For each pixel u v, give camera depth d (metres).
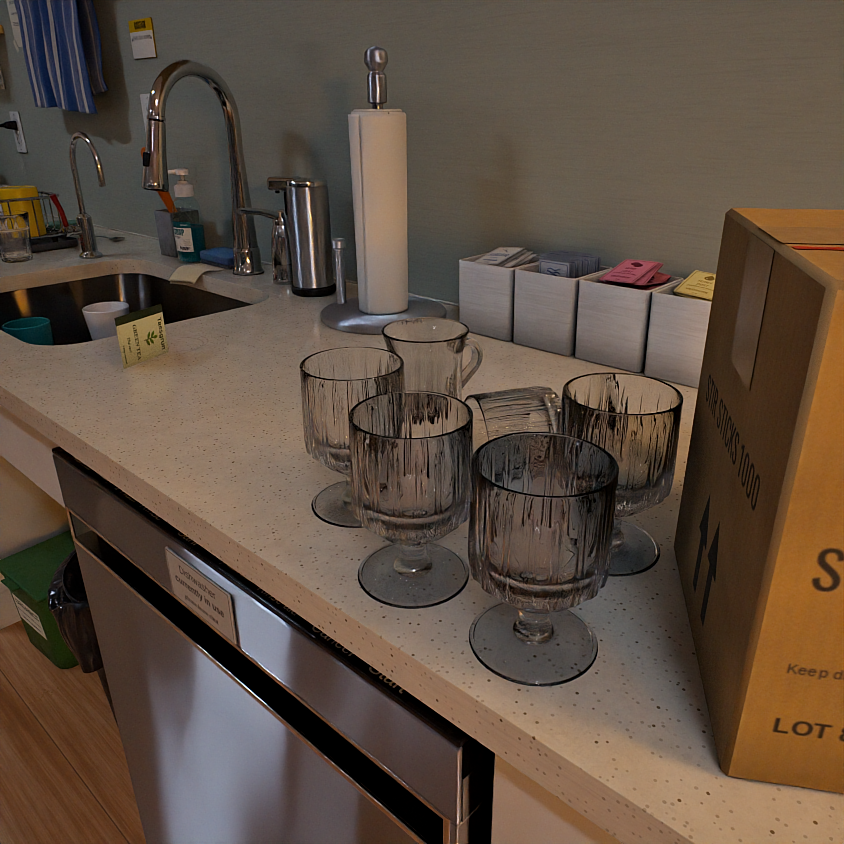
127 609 0.784
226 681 0.648
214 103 1.451
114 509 0.716
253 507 0.582
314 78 1.234
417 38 1.062
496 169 1.036
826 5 0.713
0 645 1.702
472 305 1.005
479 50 0.997
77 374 0.878
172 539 0.636
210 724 0.712
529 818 0.430
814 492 0.279
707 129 0.824
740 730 0.331
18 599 1.619
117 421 0.745
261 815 0.690
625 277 0.855
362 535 0.543
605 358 0.885
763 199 0.805
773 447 0.299
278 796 0.645
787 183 0.784
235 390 0.824
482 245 1.095
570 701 0.390
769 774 0.337
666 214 0.886
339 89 1.202
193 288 1.436
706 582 0.405
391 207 1.006
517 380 0.846
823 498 0.279
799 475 0.277
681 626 0.446
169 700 0.778
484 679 0.406
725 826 0.322
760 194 0.806
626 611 0.459
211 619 0.622
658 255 0.908
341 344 0.980
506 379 0.850
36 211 1.639
